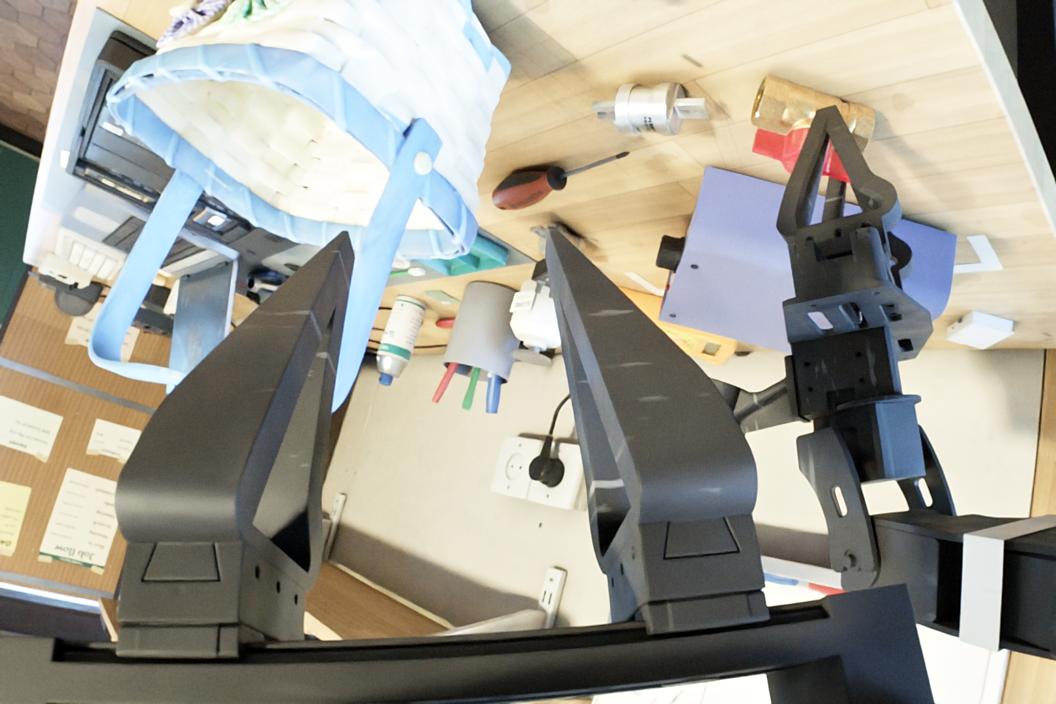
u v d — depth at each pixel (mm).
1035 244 423
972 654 522
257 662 94
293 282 134
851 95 343
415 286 883
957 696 517
